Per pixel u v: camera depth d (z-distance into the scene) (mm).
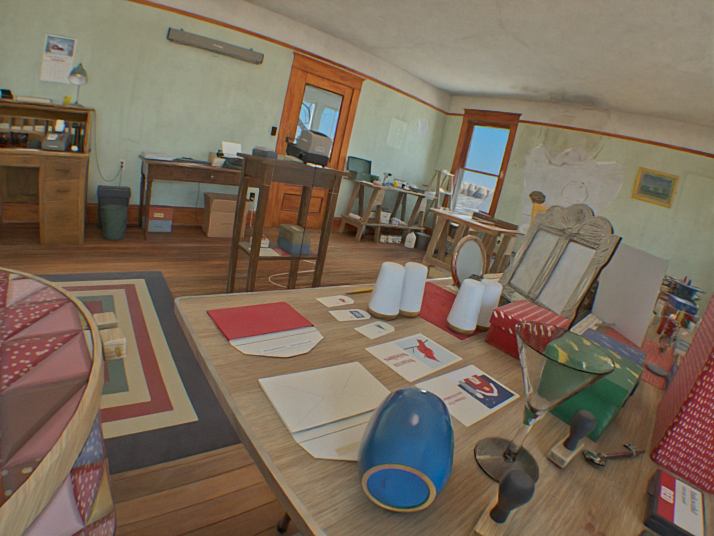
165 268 2451
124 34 2606
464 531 249
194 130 3430
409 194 5923
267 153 1694
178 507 829
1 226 2356
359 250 4318
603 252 690
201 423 1170
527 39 2791
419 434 252
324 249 2105
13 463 140
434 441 251
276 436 318
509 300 930
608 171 3912
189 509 835
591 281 696
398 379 465
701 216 3096
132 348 1458
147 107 3028
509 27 2673
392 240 5133
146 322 1698
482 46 3278
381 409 294
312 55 3920
